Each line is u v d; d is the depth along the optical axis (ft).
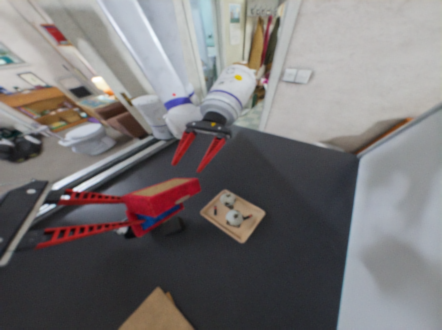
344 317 1.109
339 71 2.679
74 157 6.774
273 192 2.025
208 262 1.449
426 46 2.001
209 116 0.939
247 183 2.159
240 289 1.290
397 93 2.545
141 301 1.258
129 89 3.833
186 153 2.739
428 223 0.991
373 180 1.795
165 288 1.315
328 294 1.244
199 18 7.154
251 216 1.742
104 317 1.196
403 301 0.862
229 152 2.710
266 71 10.202
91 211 1.918
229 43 6.071
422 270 0.871
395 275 0.979
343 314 1.130
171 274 1.389
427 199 1.092
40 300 1.289
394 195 1.380
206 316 1.177
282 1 6.966
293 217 1.752
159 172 2.399
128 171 2.445
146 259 1.489
